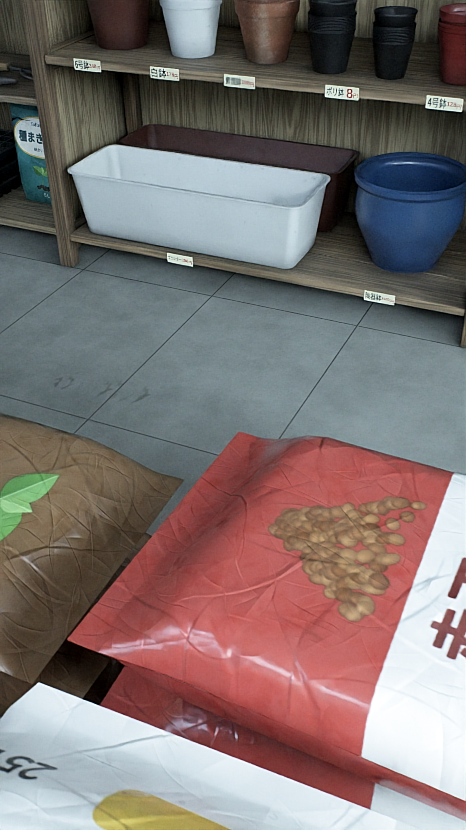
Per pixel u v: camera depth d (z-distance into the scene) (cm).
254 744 73.7
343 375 199.1
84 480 102.3
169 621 71.8
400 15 180.8
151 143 261.3
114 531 101.1
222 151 253.7
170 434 182.5
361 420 185.0
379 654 67.1
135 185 223.1
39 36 210.6
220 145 253.1
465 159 227.1
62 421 187.1
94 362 205.9
